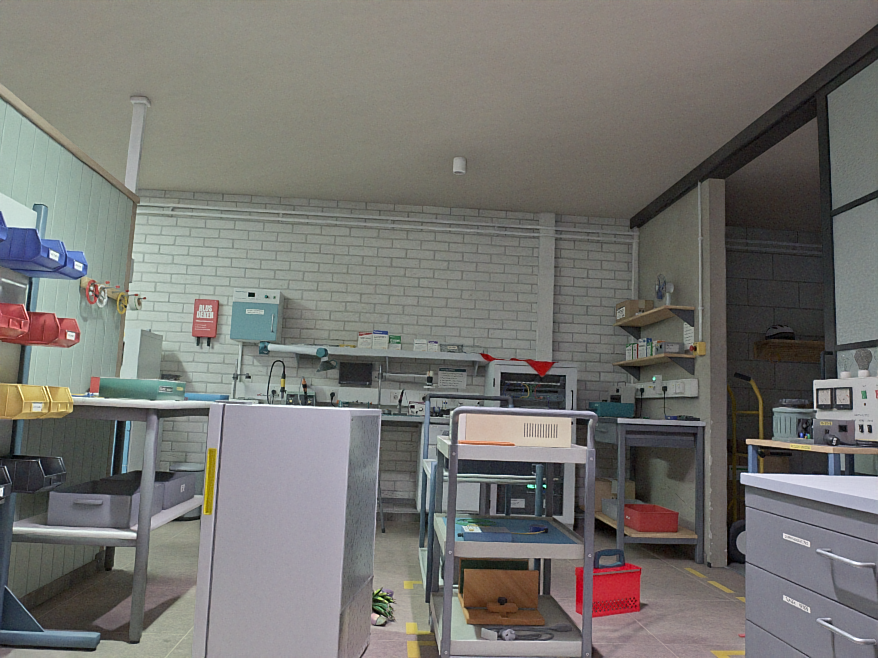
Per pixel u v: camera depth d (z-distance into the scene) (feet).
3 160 7.417
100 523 7.814
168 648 7.376
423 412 15.884
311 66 10.275
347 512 6.600
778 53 9.271
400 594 9.994
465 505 14.298
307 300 16.786
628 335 17.290
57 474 7.079
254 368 16.485
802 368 17.527
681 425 13.948
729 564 12.879
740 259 17.754
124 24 9.245
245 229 16.876
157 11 8.904
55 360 8.844
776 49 9.172
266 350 15.103
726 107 11.004
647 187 15.118
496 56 9.757
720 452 12.918
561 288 17.295
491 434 7.105
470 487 14.350
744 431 17.210
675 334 14.848
